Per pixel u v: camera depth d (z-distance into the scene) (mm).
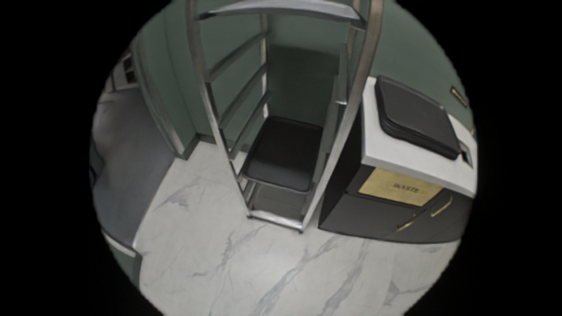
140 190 1350
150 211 1249
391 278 995
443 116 589
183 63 989
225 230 1229
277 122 1051
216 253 1126
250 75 984
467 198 484
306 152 934
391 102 582
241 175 850
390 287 948
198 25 296
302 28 689
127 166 1489
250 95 1106
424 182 541
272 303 941
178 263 1041
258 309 908
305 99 1025
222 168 1526
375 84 676
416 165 486
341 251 1159
